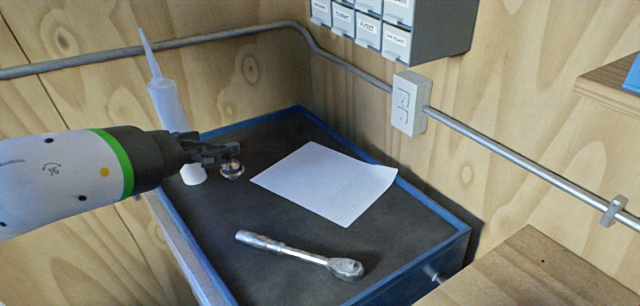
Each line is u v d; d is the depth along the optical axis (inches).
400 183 35.26
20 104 29.86
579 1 20.19
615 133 21.60
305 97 46.10
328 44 39.61
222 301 27.56
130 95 34.29
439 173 34.73
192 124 39.24
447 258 30.98
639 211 22.41
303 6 39.82
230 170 34.99
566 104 23.06
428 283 31.34
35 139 17.23
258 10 37.22
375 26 24.58
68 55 30.07
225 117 41.08
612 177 22.78
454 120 29.96
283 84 43.29
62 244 37.62
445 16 23.31
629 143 21.25
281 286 26.53
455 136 31.24
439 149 33.38
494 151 27.72
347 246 29.56
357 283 27.01
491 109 27.40
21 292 37.66
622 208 22.81
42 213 17.03
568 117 23.30
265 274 27.23
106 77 32.43
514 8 23.02
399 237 30.52
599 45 20.34
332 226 31.10
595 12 19.84
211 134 39.86
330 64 40.90
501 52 24.91
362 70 37.05
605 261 25.51
